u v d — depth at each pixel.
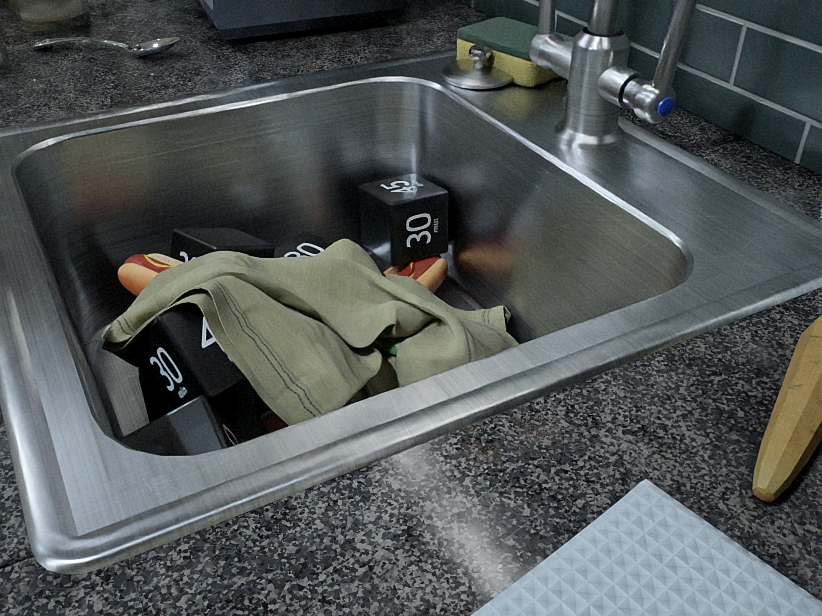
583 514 0.341
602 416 0.390
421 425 0.378
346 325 0.639
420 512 0.341
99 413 0.416
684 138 0.651
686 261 0.507
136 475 0.353
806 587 0.313
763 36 0.609
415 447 0.372
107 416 0.622
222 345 0.522
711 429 0.383
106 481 0.350
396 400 0.394
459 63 0.754
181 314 0.518
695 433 0.381
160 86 0.730
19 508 0.340
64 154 0.642
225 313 0.526
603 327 0.443
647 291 0.554
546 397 0.400
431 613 0.303
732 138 0.652
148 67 0.770
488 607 0.298
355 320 0.645
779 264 0.496
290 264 0.656
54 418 0.381
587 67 0.597
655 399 0.400
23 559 0.322
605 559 0.315
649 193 0.569
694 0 0.517
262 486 0.347
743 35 0.624
